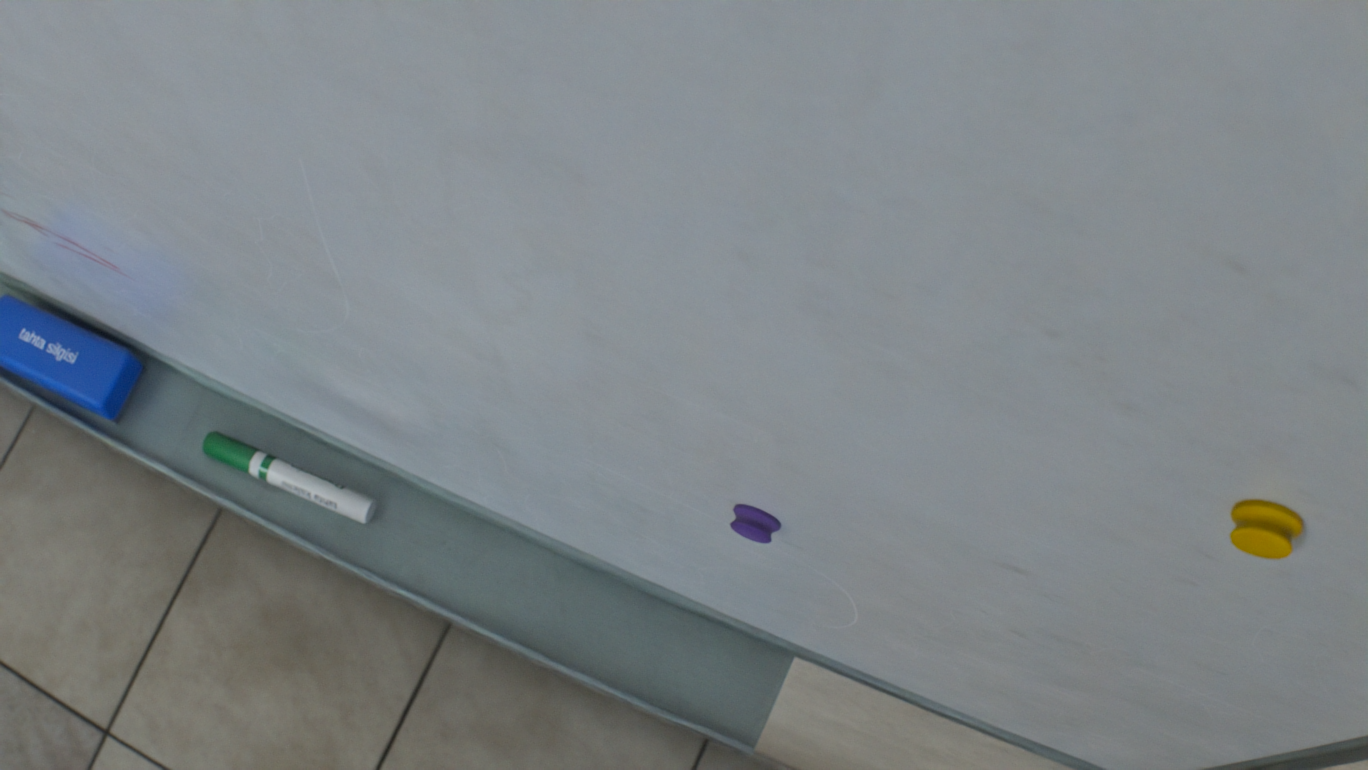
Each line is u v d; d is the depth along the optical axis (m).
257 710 1.644
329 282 0.484
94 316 0.799
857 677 0.718
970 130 0.224
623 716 1.644
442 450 0.667
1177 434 0.291
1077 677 0.531
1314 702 0.423
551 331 0.423
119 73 0.380
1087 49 0.189
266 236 0.467
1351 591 0.322
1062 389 0.298
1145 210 0.220
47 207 0.588
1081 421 0.309
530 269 0.381
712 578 0.660
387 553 0.764
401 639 1.684
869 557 0.500
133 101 0.398
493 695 1.655
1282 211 0.199
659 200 0.304
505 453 0.609
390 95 0.314
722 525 0.553
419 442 0.675
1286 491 0.289
